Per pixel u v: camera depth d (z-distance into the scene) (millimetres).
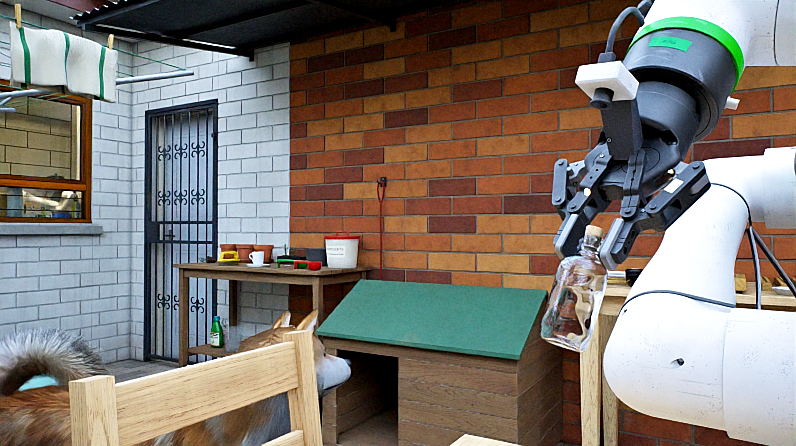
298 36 3614
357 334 2552
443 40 3188
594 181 482
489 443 925
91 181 4376
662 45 498
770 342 538
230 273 3377
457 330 2389
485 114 3054
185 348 3599
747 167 856
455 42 3150
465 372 2300
